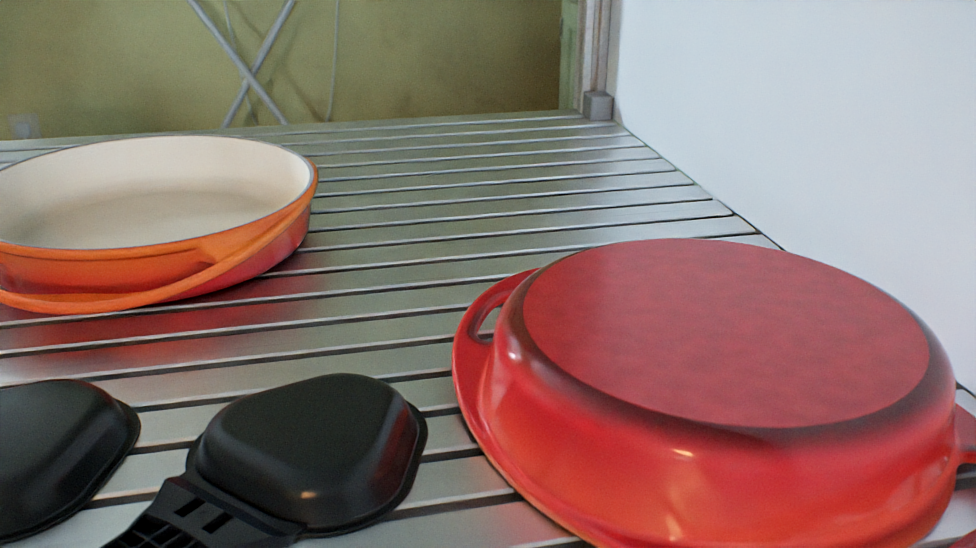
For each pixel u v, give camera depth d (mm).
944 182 545
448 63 2777
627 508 409
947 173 542
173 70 2620
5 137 2602
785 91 704
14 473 429
